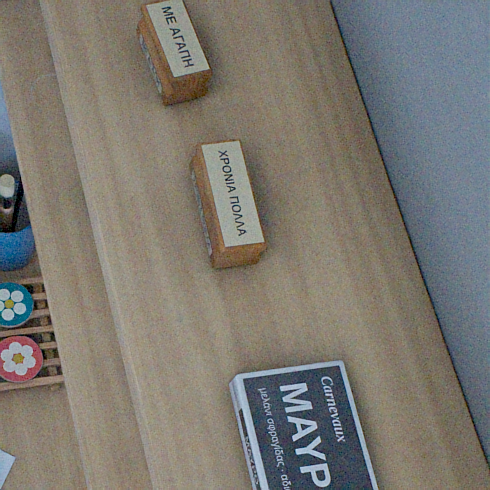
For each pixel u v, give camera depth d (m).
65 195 0.759
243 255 0.456
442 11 0.428
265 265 0.473
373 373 0.459
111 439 0.698
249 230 0.451
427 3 0.438
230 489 0.435
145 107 0.497
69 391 0.708
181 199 0.481
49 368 1.096
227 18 0.519
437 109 0.444
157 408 0.444
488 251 0.423
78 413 0.702
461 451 0.450
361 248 0.481
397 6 0.464
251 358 0.457
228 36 0.515
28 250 1.105
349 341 0.464
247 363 0.456
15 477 1.064
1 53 0.797
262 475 0.422
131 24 0.513
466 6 0.410
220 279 0.469
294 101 0.506
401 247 0.483
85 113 0.493
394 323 0.469
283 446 0.427
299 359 0.459
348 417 0.434
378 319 0.469
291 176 0.491
